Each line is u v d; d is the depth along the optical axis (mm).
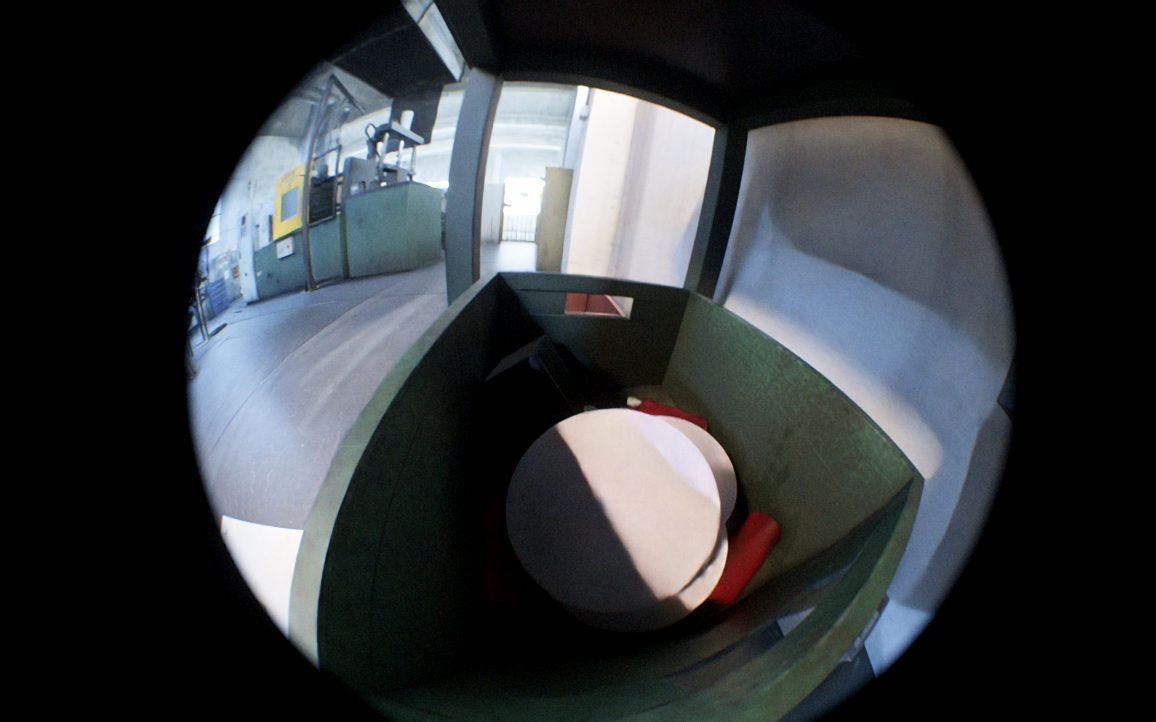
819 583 59
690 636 87
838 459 131
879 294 164
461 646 58
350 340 752
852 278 202
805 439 169
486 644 88
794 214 275
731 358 279
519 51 140
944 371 76
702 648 57
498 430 302
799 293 298
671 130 591
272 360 442
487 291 238
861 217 161
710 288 438
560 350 373
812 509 144
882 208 122
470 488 165
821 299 259
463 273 331
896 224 110
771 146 267
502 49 127
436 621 53
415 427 90
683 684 72
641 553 125
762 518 180
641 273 925
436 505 98
